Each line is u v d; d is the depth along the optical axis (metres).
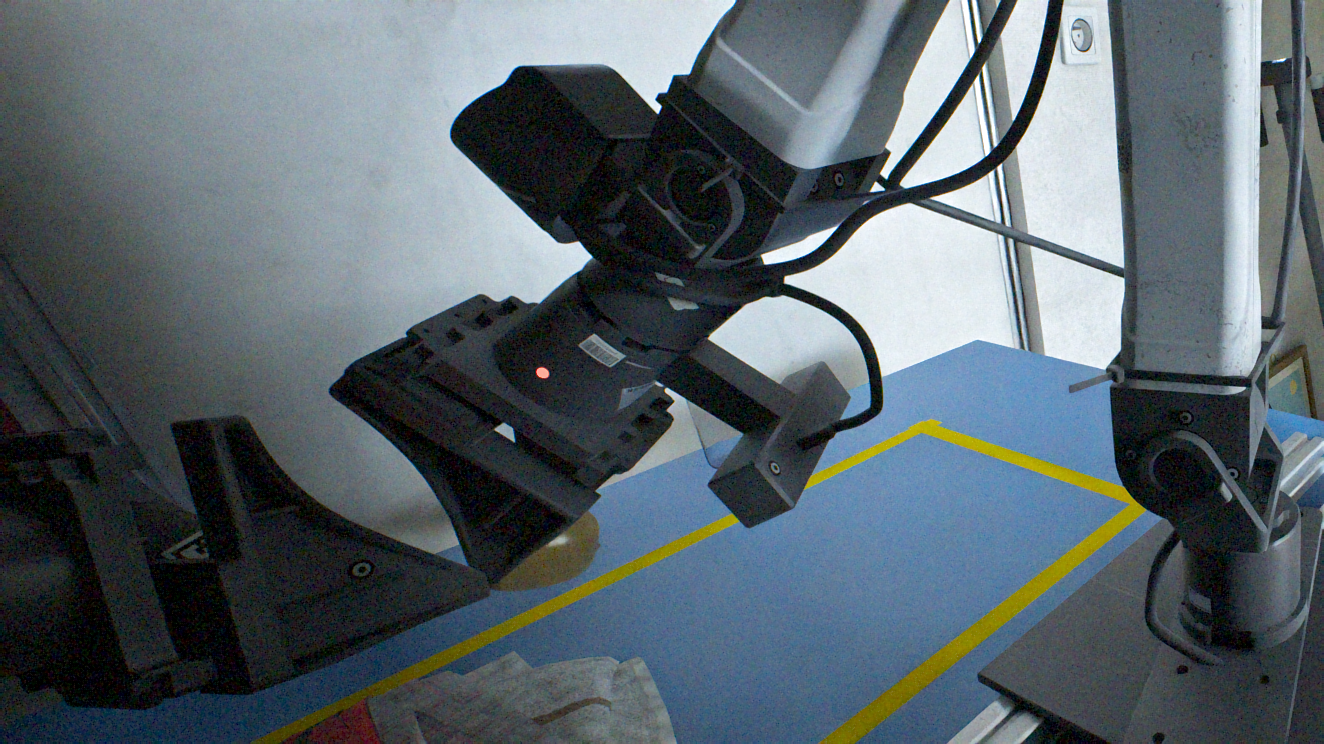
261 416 0.569
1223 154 0.289
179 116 0.515
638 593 0.494
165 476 0.535
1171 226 0.304
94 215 0.494
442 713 0.361
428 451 0.337
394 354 0.332
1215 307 0.312
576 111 0.324
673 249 0.319
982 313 1.138
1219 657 0.371
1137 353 0.319
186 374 0.537
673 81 0.297
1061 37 1.111
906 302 1.024
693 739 0.388
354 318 0.600
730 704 0.408
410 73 0.601
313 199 0.571
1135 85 0.284
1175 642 0.368
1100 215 1.263
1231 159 0.291
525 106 0.326
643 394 0.410
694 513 0.580
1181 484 0.334
